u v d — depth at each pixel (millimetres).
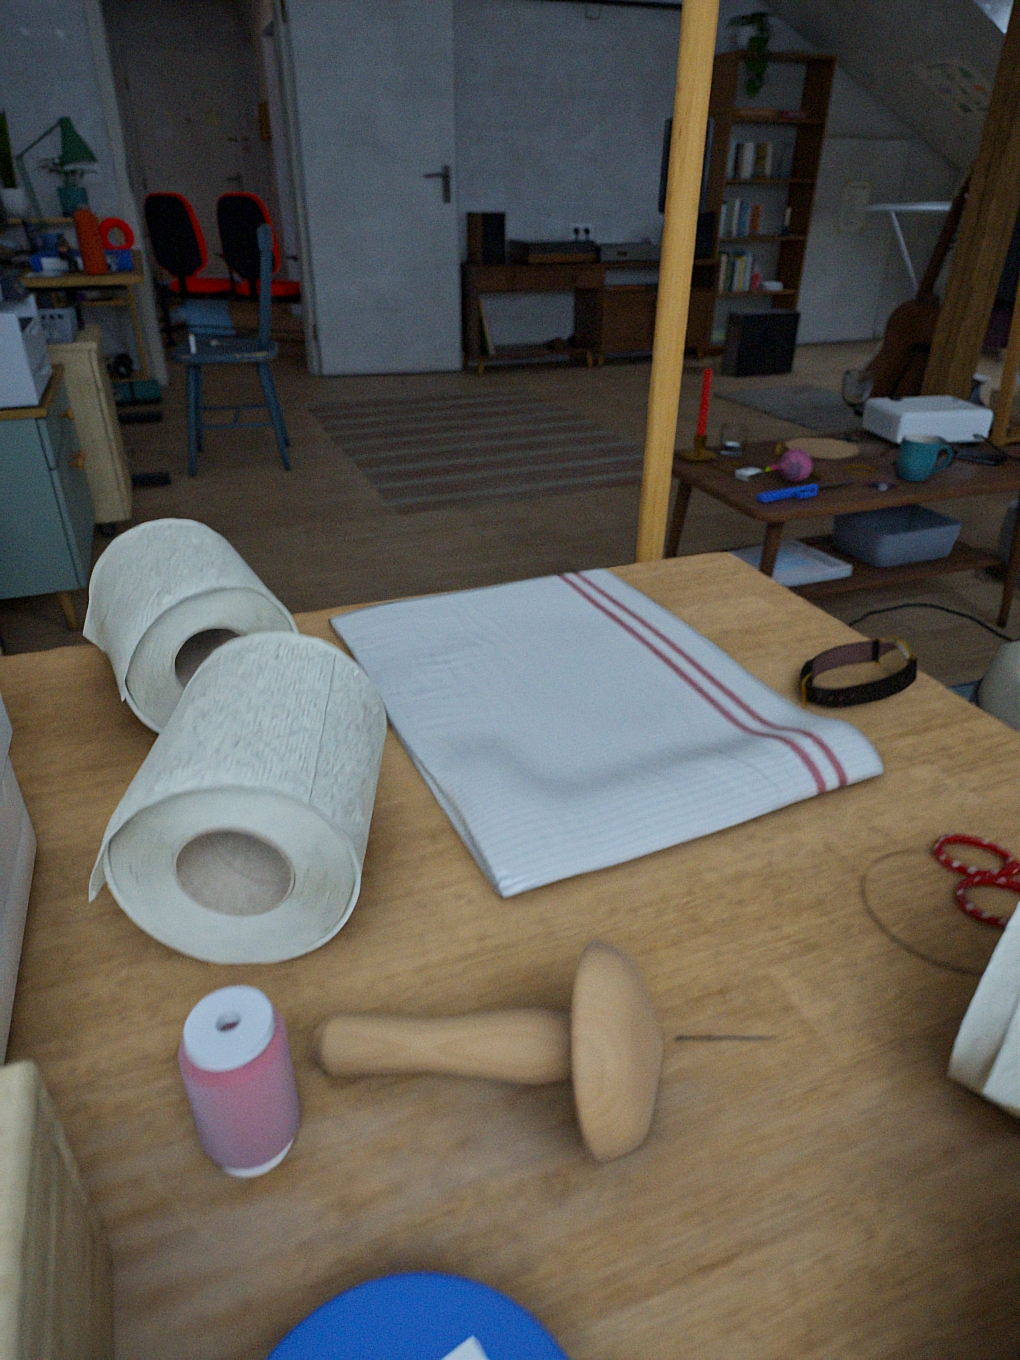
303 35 4329
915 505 2305
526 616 583
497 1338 198
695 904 358
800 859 382
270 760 296
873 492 1872
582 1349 221
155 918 319
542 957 334
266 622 449
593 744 450
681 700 489
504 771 413
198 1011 246
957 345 3064
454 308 5104
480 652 539
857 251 6012
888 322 3585
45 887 366
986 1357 220
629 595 609
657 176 5329
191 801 293
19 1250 164
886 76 5239
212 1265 238
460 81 4722
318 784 302
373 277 4931
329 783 309
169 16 7317
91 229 2757
